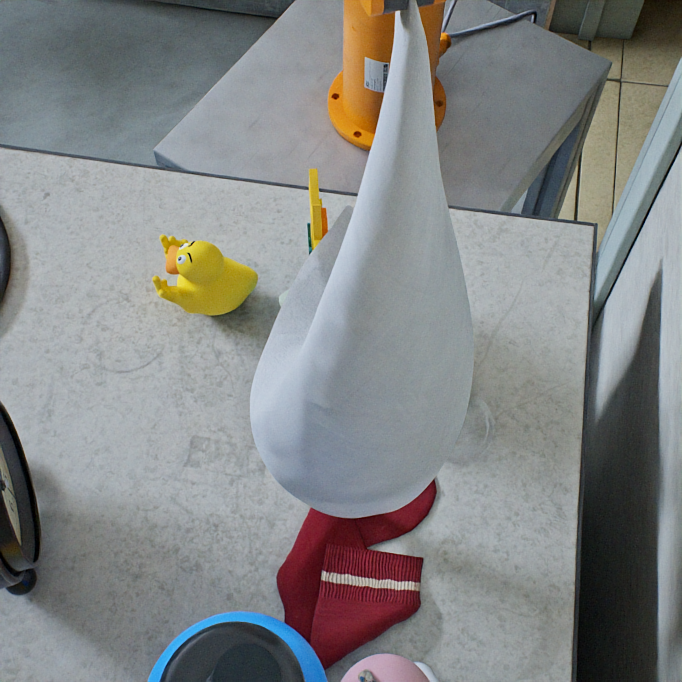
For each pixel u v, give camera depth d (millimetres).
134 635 708
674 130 853
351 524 733
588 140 2021
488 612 715
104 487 755
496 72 1156
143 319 817
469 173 1095
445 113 1131
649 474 812
